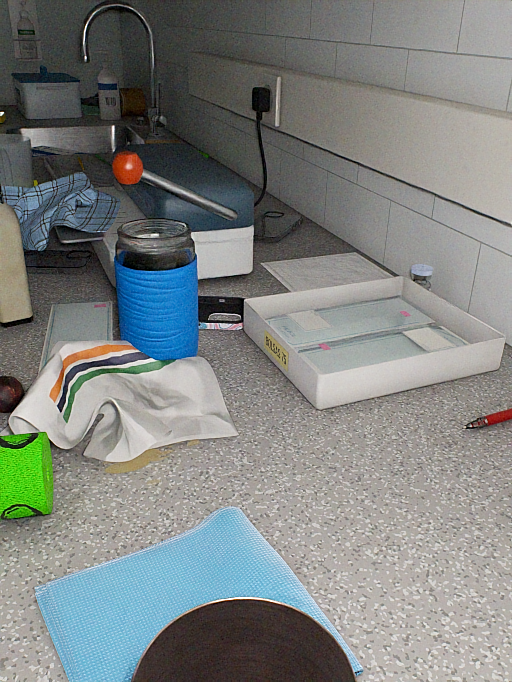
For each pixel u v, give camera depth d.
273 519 0.479
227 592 0.409
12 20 2.386
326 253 1.020
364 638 0.389
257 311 0.760
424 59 0.812
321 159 1.109
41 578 0.424
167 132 1.982
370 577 0.432
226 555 0.432
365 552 0.452
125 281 0.601
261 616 0.243
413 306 0.817
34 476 0.444
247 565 0.421
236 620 0.245
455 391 0.651
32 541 0.453
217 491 0.506
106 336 0.739
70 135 2.060
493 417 0.593
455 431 0.588
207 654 0.248
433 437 0.578
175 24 1.803
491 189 0.673
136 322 0.614
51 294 0.846
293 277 0.920
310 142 1.043
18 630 0.388
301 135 1.069
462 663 0.376
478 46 0.721
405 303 0.810
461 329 0.739
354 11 0.946
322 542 0.459
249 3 1.300
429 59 0.803
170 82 1.940
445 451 0.560
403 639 0.389
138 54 2.279
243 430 0.581
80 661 0.365
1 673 0.363
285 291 0.875
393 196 0.921
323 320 0.735
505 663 0.377
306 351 0.687
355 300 0.813
